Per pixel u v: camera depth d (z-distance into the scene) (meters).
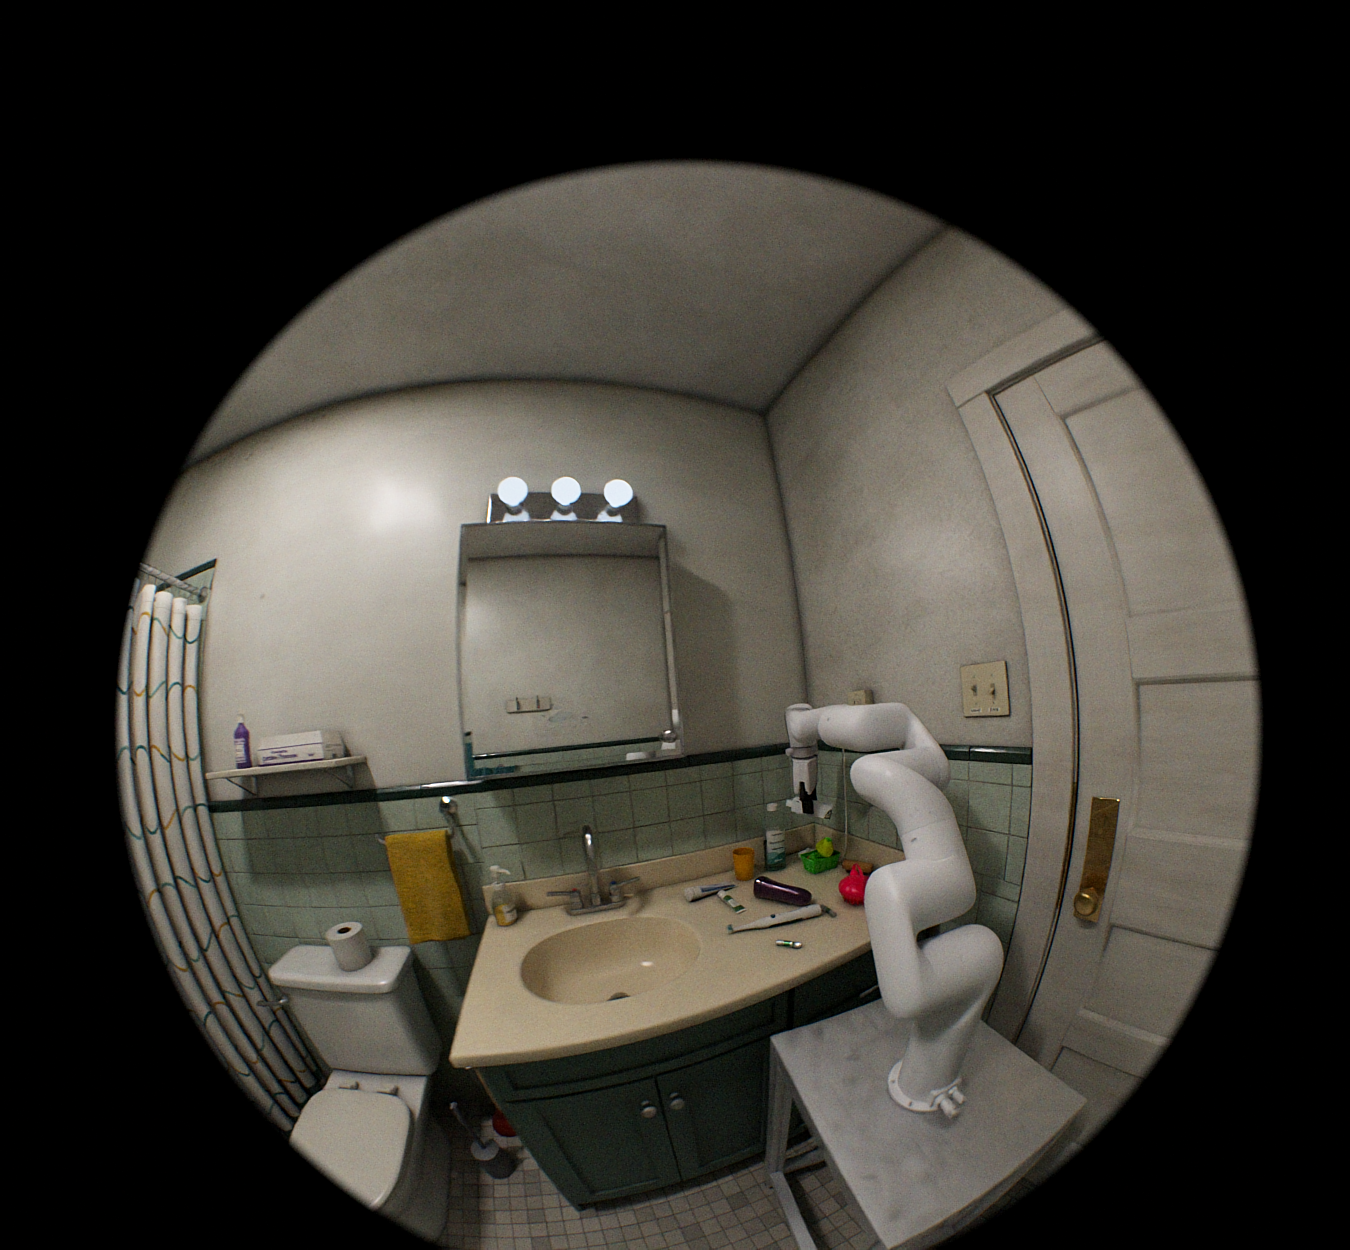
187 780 0.449
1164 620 0.280
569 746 0.873
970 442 0.546
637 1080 0.528
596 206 0.294
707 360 0.936
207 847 0.499
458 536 0.876
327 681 0.751
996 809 0.645
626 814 1.050
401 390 0.742
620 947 0.886
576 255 0.451
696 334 0.813
